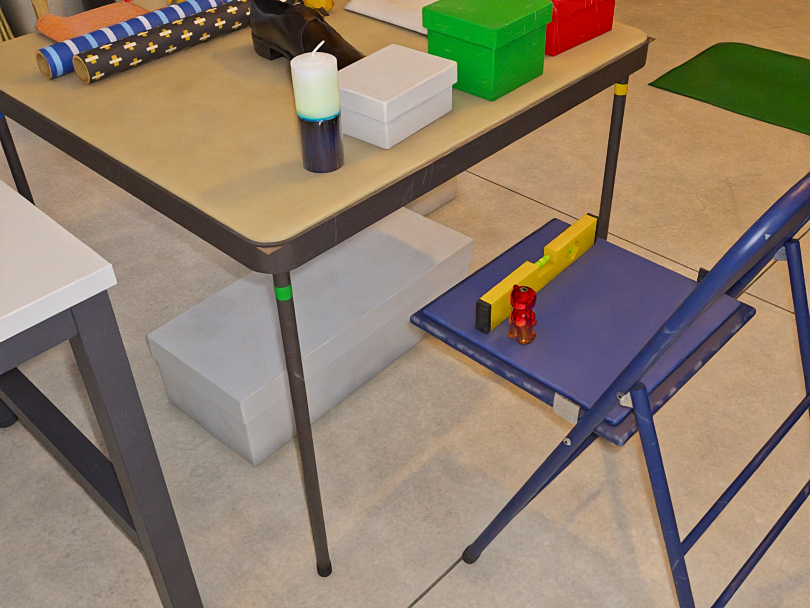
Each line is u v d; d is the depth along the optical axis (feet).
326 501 5.362
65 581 4.972
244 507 5.344
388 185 3.773
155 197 3.876
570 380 3.953
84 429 5.894
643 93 9.609
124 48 4.639
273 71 4.671
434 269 6.210
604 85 4.743
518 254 4.711
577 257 4.658
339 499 5.371
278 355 5.508
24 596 4.903
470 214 7.818
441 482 5.452
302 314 5.820
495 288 4.208
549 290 4.463
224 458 5.657
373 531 5.179
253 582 4.932
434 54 4.421
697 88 9.621
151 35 4.737
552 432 5.752
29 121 4.519
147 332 6.667
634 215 7.730
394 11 5.137
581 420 3.685
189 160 3.942
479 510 5.276
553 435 5.731
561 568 4.946
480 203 7.955
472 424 5.828
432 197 7.762
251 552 5.089
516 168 8.425
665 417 5.828
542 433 5.747
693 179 8.175
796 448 5.585
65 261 3.332
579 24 4.743
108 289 7.105
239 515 5.298
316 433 5.805
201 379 5.430
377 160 3.894
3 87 4.618
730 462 5.511
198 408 5.754
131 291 7.075
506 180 8.257
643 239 7.439
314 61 3.556
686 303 2.988
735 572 4.893
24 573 5.021
